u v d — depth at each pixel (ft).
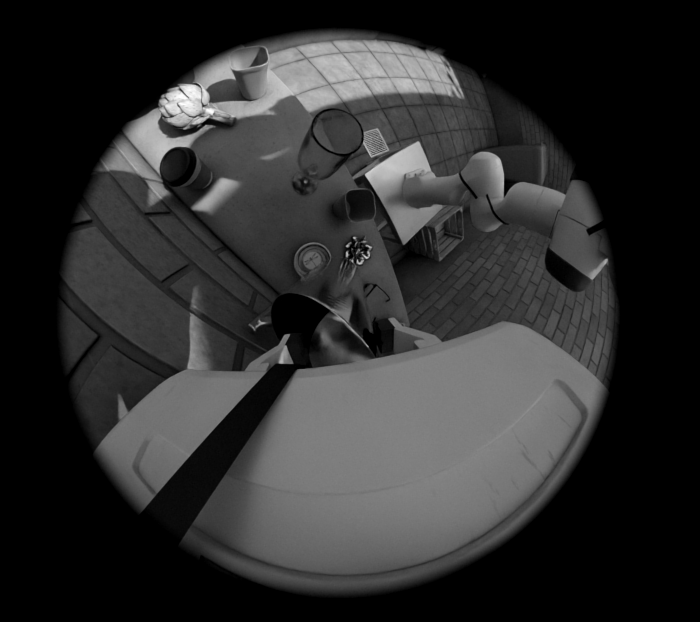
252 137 0.430
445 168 2.596
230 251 0.826
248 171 0.573
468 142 1.912
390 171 1.266
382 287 1.589
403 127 1.689
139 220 0.180
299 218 0.901
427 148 2.127
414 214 1.741
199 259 0.487
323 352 0.285
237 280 0.726
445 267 3.093
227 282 0.623
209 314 0.413
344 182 0.833
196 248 0.494
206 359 0.309
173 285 0.303
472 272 2.543
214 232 0.708
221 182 0.538
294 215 0.875
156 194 0.265
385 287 1.607
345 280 0.445
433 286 3.031
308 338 0.654
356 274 0.666
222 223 0.701
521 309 1.463
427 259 3.600
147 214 0.222
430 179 1.095
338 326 0.243
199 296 0.405
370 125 1.618
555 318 0.855
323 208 0.913
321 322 0.261
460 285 2.599
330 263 0.648
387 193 1.449
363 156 2.115
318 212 0.920
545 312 1.053
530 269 1.510
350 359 0.252
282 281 1.138
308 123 0.476
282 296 0.460
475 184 0.654
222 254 0.710
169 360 0.201
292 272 1.127
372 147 1.996
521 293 1.551
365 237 1.131
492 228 0.809
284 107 0.345
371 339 0.272
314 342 0.290
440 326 2.454
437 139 1.926
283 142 0.526
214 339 0.378
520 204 0.363
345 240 1.127
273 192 0.726
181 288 0.334
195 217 0.577
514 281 1.742
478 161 0.479
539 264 1.343
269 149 0.528
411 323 2.877
